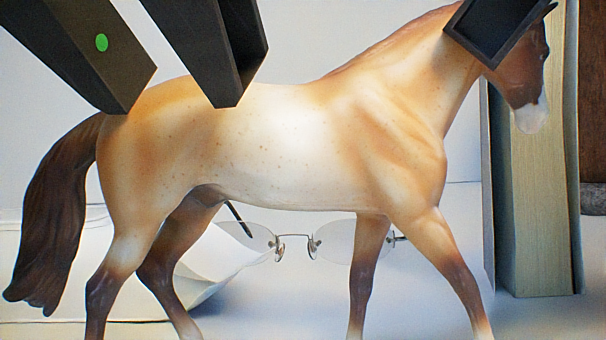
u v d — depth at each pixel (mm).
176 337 829
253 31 626
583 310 865
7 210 953
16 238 885
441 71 670
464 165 1534
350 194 665
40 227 692
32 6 633
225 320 872
